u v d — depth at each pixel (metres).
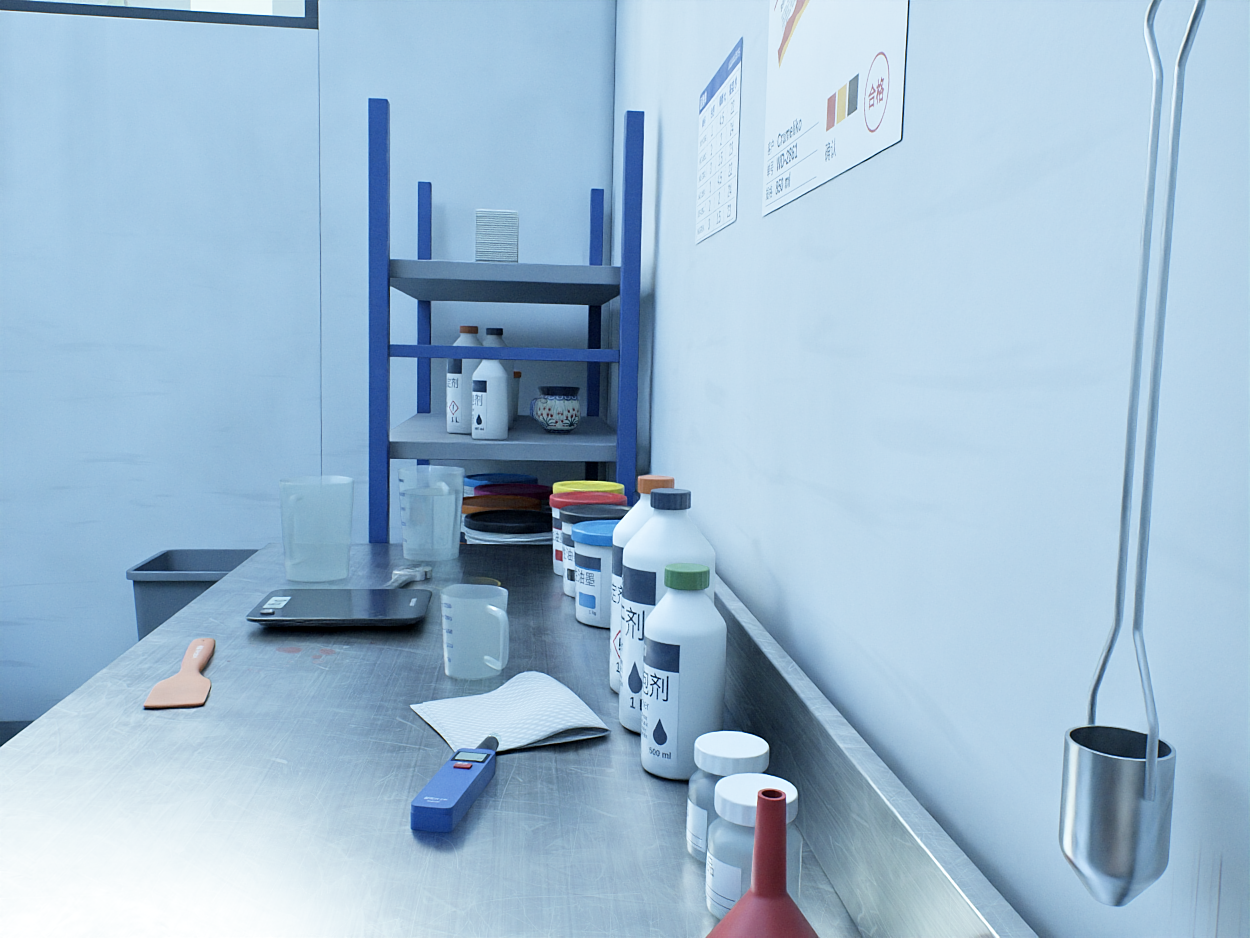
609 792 0.879
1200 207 0.411
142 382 2.966
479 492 2.596
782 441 1.047
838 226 0.874
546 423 2.309
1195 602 0.410
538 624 1.413
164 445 2.988
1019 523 0.553
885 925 0.627
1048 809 0.520
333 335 3.003
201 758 0.932
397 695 1.111
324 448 3.031
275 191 2.950
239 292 2.967
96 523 2.992
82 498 2.981
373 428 2.005
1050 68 0.528
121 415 2.969
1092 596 0.482
